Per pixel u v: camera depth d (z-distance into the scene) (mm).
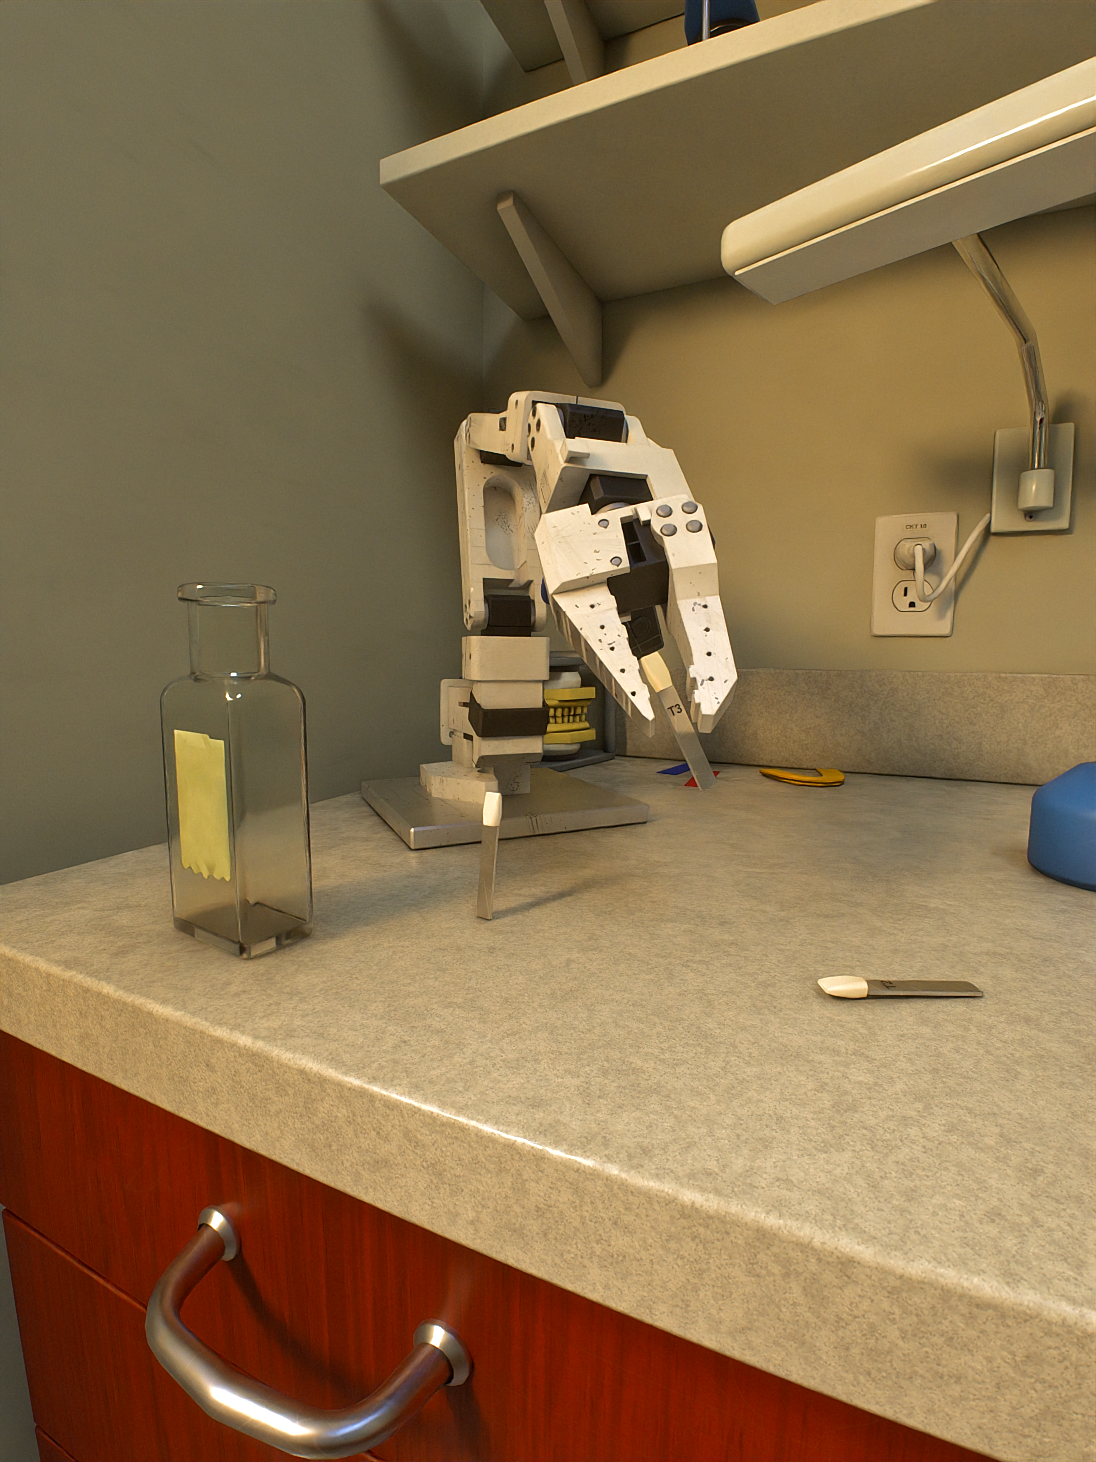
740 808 505
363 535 636
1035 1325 115
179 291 453
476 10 752
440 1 691
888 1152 153
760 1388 161
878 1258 126
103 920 284
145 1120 262
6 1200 323
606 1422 182
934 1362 123
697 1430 170
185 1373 192
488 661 437
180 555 467
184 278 456
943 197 319
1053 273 565
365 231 614
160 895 315
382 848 397
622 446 302
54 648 396
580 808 444
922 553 580
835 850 397
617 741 760
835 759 664
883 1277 125
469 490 445
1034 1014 212
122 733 437
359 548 632
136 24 410
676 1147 156
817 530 668
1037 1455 116
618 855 386
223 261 482
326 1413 182
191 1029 208
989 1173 146
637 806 455
